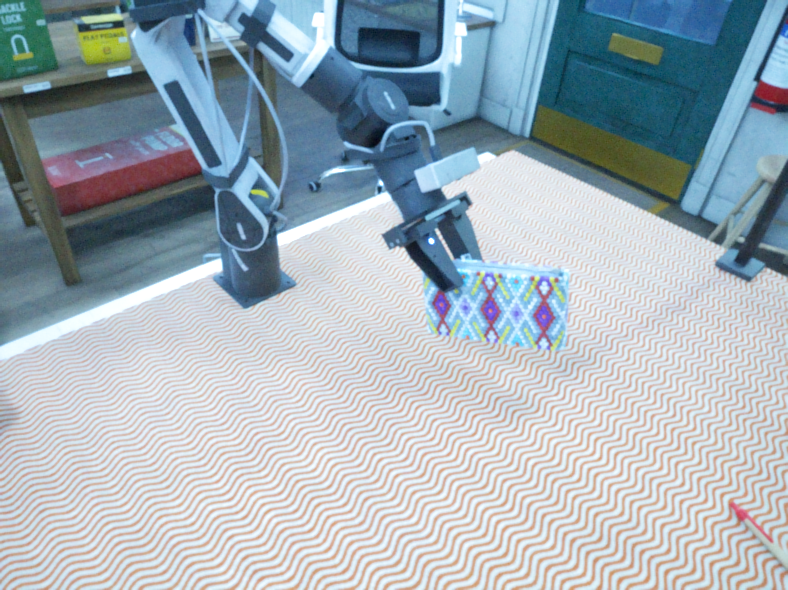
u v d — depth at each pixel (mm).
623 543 562
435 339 774
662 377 742
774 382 745
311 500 580
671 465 636
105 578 508
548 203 1078
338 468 611
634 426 677
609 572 538
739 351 788
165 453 613
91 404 657
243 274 789
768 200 866
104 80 1778
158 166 2178
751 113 2367
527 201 1080
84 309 1952
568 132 3055
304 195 2627
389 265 898
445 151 3070
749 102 2350
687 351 783
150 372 700
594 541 562
